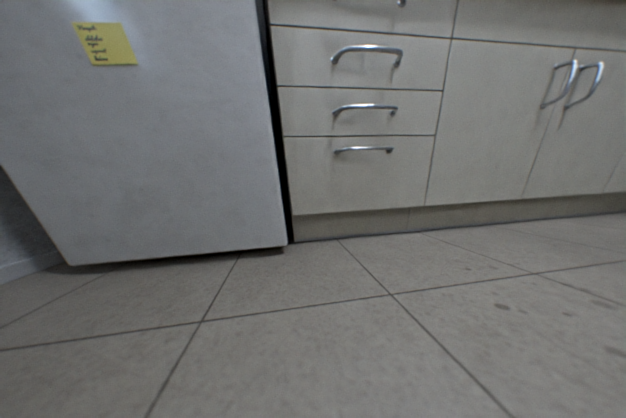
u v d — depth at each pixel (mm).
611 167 644
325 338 233
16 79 301
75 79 313
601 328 229
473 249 490
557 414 150
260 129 384
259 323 264
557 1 432
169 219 420
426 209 659
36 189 359
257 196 433
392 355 207
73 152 348
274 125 927
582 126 566
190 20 309
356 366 196
